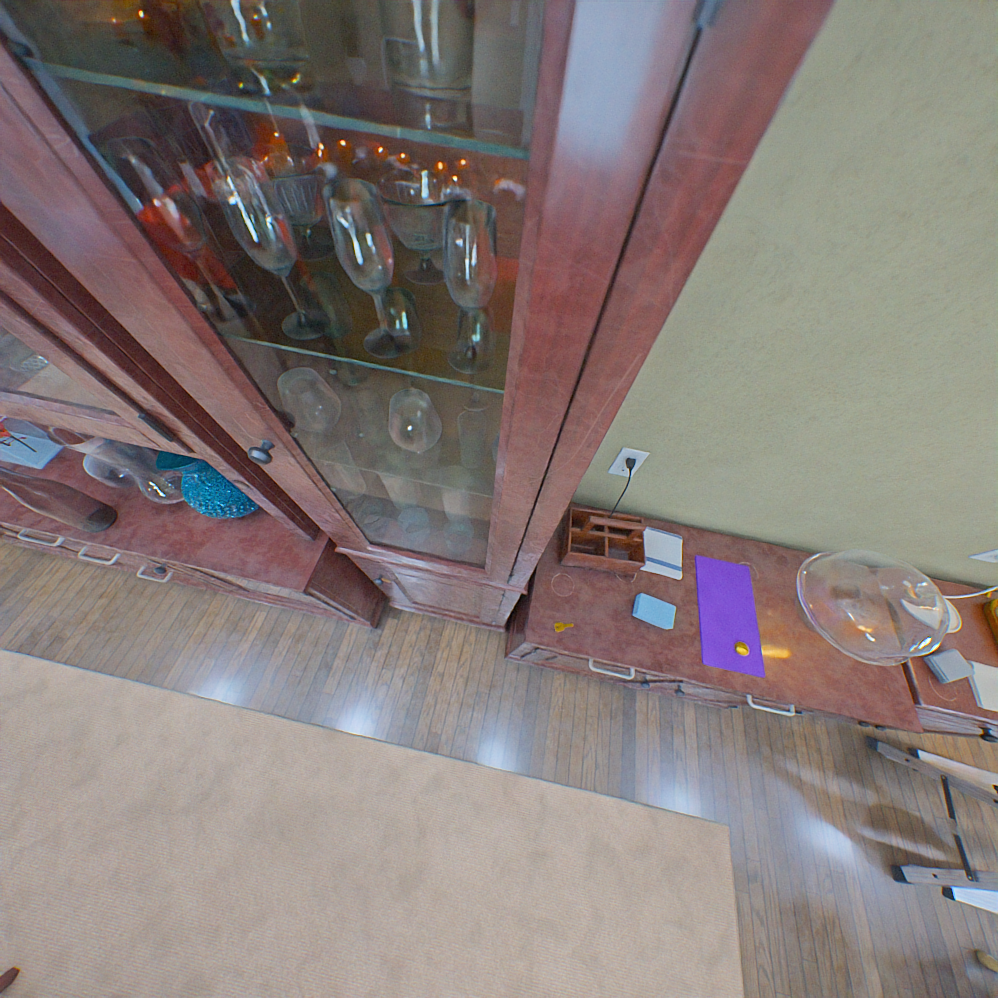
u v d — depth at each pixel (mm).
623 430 825
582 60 156
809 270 484
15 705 1413
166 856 1241
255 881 1227
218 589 1610
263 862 1251
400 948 1177
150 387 488
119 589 1655
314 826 1306
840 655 952
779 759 1521
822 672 928
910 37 318
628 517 991
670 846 1352
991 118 347
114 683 1473
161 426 562
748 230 460
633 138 174
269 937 1168
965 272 452
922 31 314
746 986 1197
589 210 202
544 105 175
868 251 453
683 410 738
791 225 447
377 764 1407
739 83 158
